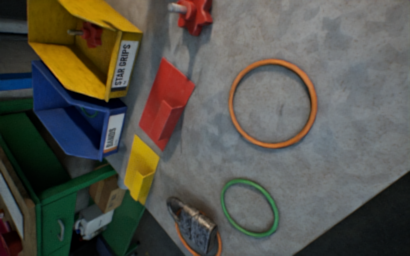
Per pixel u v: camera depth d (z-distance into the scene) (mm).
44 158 944
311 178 222
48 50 383
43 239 936
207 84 272
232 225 302
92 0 333
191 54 276
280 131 230
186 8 236
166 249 1906
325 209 221
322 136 207
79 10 285
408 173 798
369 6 166
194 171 322
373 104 178
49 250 1028
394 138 175
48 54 375
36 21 367
